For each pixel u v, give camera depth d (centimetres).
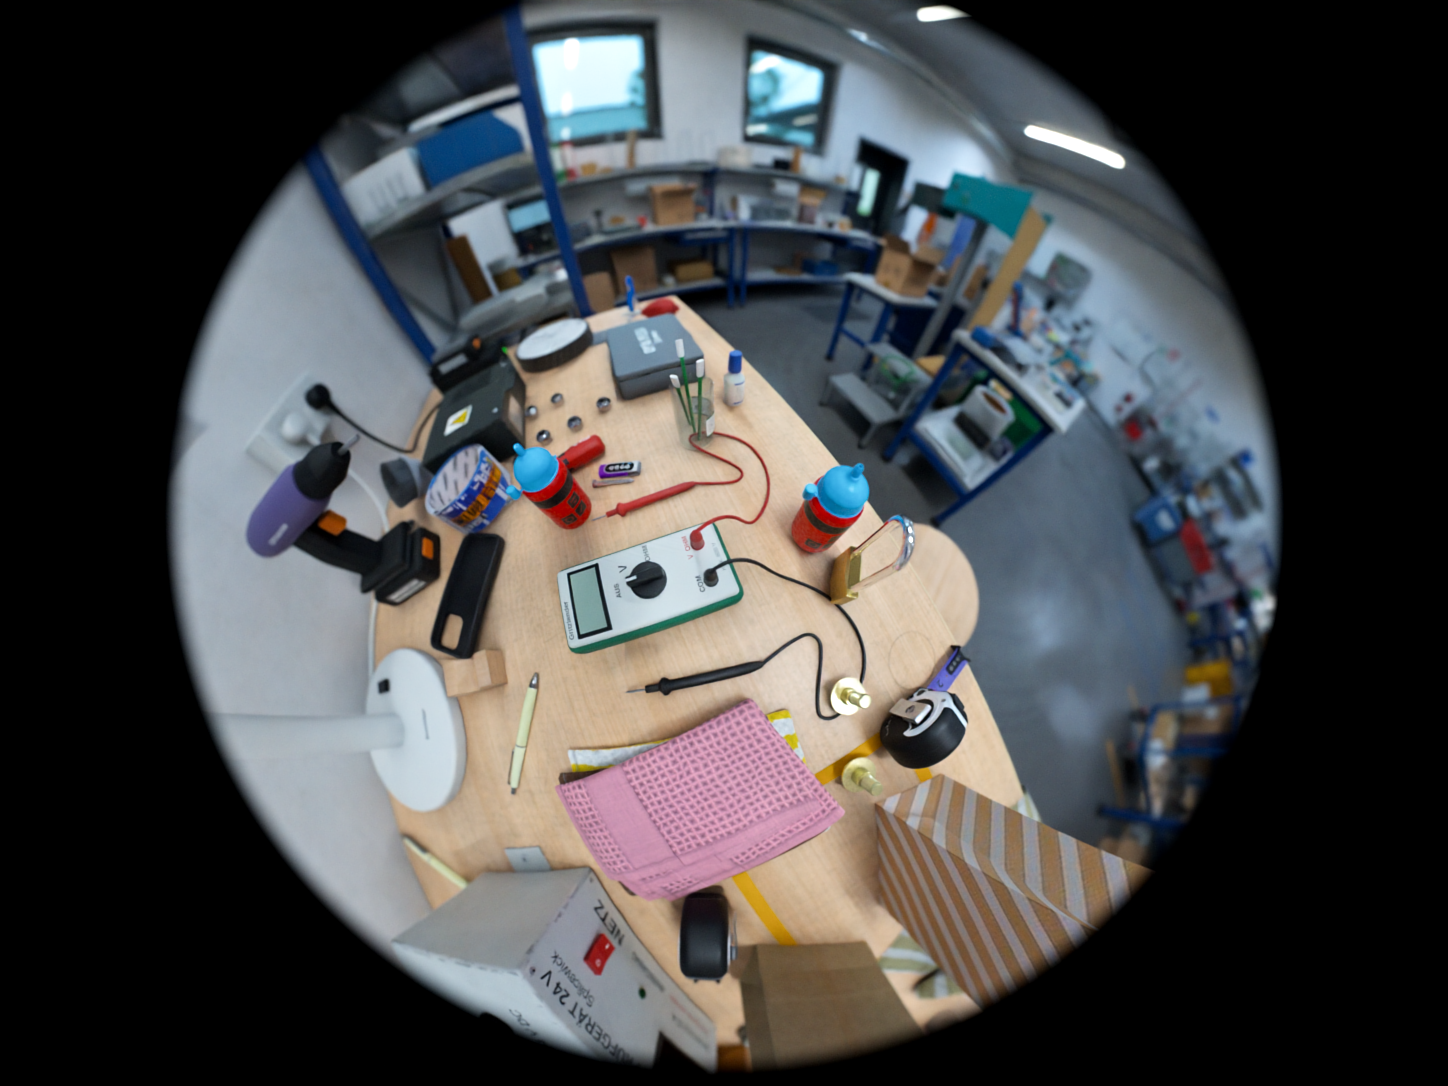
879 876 11.5
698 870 11.7
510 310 58.5
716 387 40.4
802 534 25.7
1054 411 56.1
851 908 9.8
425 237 35.9
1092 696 69.2
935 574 53.1
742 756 16.5
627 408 38.1
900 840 11.5
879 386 177.3
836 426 159.9
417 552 22.4
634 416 37.2
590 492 31.0
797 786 14.8
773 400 39.2
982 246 93.2
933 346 161.0
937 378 94.8
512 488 20.2
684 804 14.5
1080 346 218.6
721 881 12.5
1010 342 63.5
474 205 41.1
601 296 122.2
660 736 19.5
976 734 17.7
